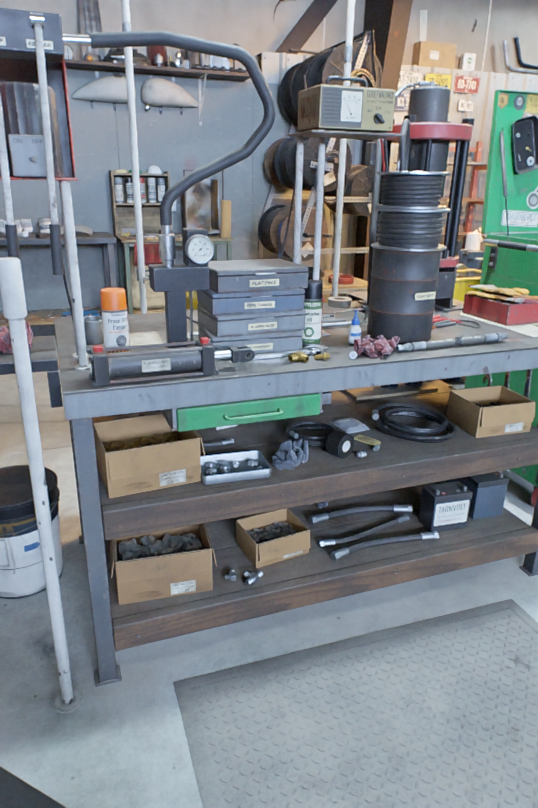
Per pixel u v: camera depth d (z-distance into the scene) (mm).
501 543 2086
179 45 1335
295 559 1962
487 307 2134
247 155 1473
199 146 5284
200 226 5503
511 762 1485
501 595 2098
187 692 1672
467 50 6040
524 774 1458
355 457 1848
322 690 1686
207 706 1629
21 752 1501
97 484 1489
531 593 2111
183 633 1740
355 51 4491
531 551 2156
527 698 1672
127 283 4913
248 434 2004
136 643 1695
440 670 1759
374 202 1954
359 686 1701
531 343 1857
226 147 5365
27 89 1307
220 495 1622
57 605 1503
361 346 1723
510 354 1792
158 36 1309
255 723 1581
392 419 2150
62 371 1519
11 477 2086
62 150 1488
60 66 1427
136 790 1412
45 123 1237
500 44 6138
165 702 1649
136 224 2088
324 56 4686
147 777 1443
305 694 1672
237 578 1864
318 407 1617
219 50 1367
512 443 1961
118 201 5076
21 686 1694
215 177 5421
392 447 1922
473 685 1712
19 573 2009
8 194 1255
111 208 5210
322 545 2021
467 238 4913
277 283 1638
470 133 2090
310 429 2050
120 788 1416
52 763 1474
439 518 2108
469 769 1468
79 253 5246
